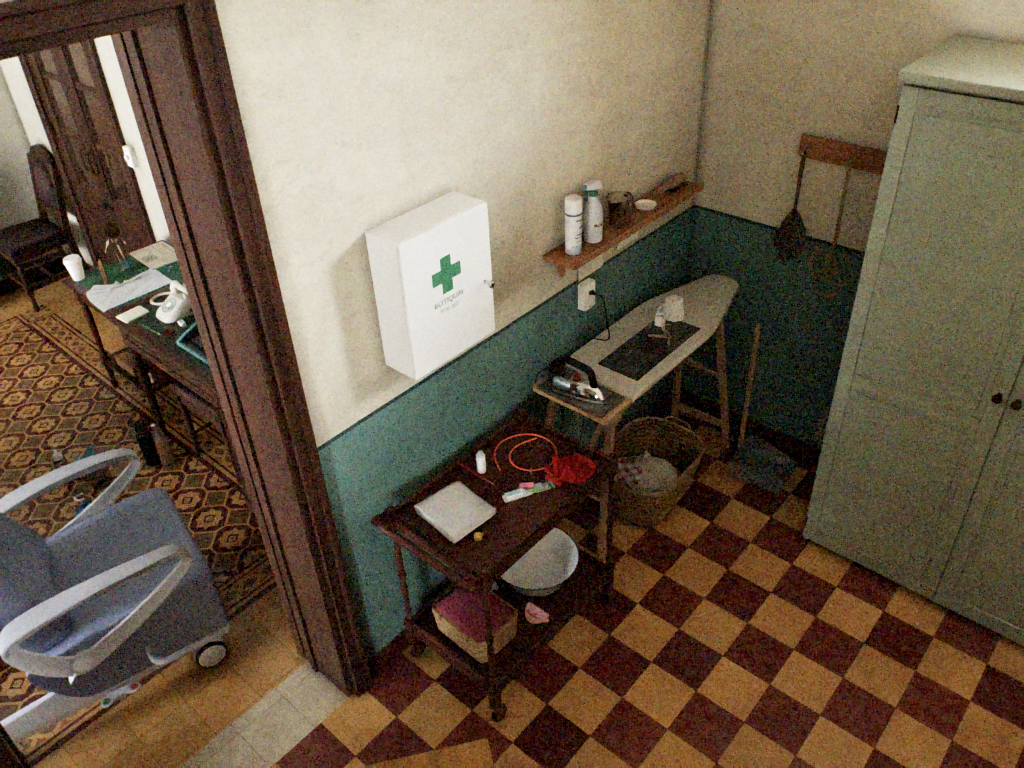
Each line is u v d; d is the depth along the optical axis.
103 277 4.336
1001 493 2.898
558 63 2.730
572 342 3.422
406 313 2.390
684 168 3.628
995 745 2.826
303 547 2.661
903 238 2.721
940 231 2.630
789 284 3.675
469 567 2.565
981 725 2.888
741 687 3.055
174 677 3.192
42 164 5.447
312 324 2.316
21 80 5.192
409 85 2.280
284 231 2.134
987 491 2.927
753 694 3.029
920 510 3.153
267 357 2.233
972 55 2.581
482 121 2.551
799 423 3.987
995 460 2.854
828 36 3.079
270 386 2.277
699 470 4.029
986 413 2.799
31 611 2.654
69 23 1.566
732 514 3.779
